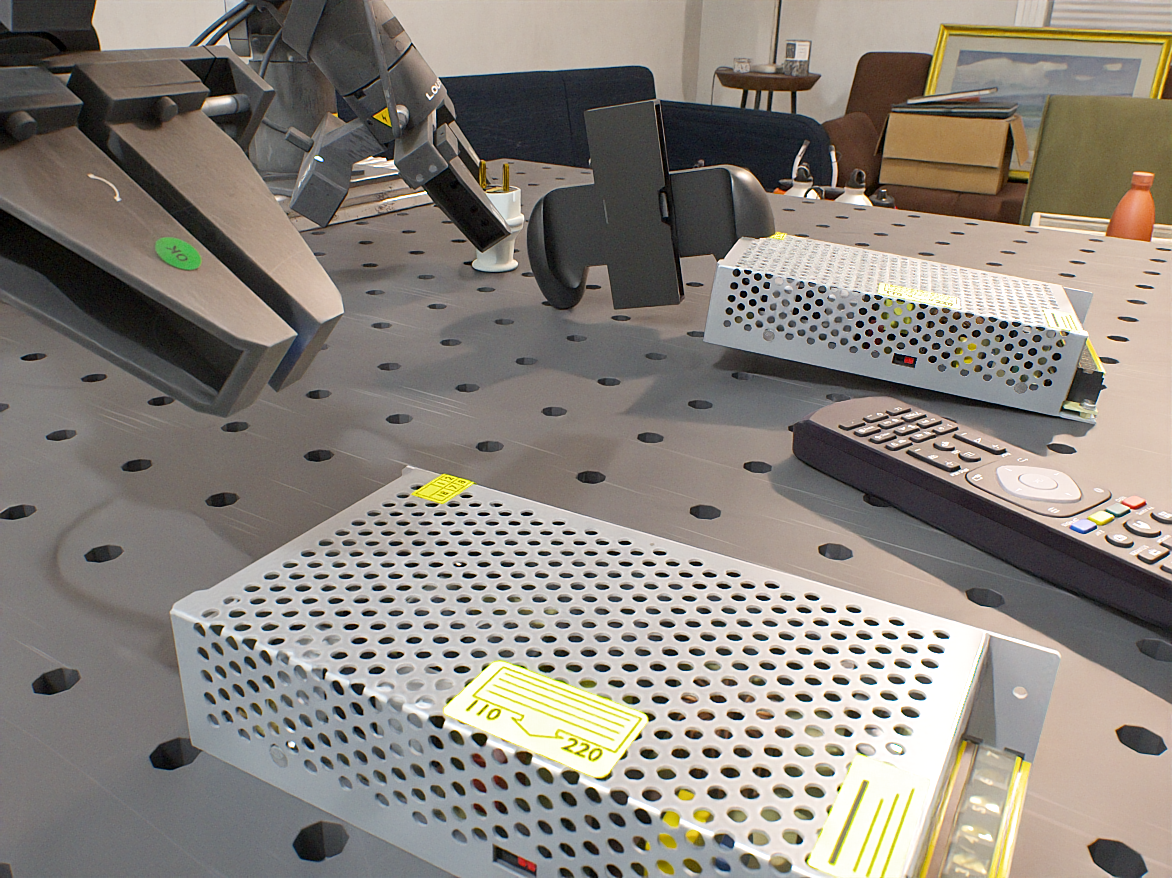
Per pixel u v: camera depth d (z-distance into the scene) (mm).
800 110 4367
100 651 299
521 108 2984
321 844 244
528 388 508
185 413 467
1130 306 681
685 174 582
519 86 2973
